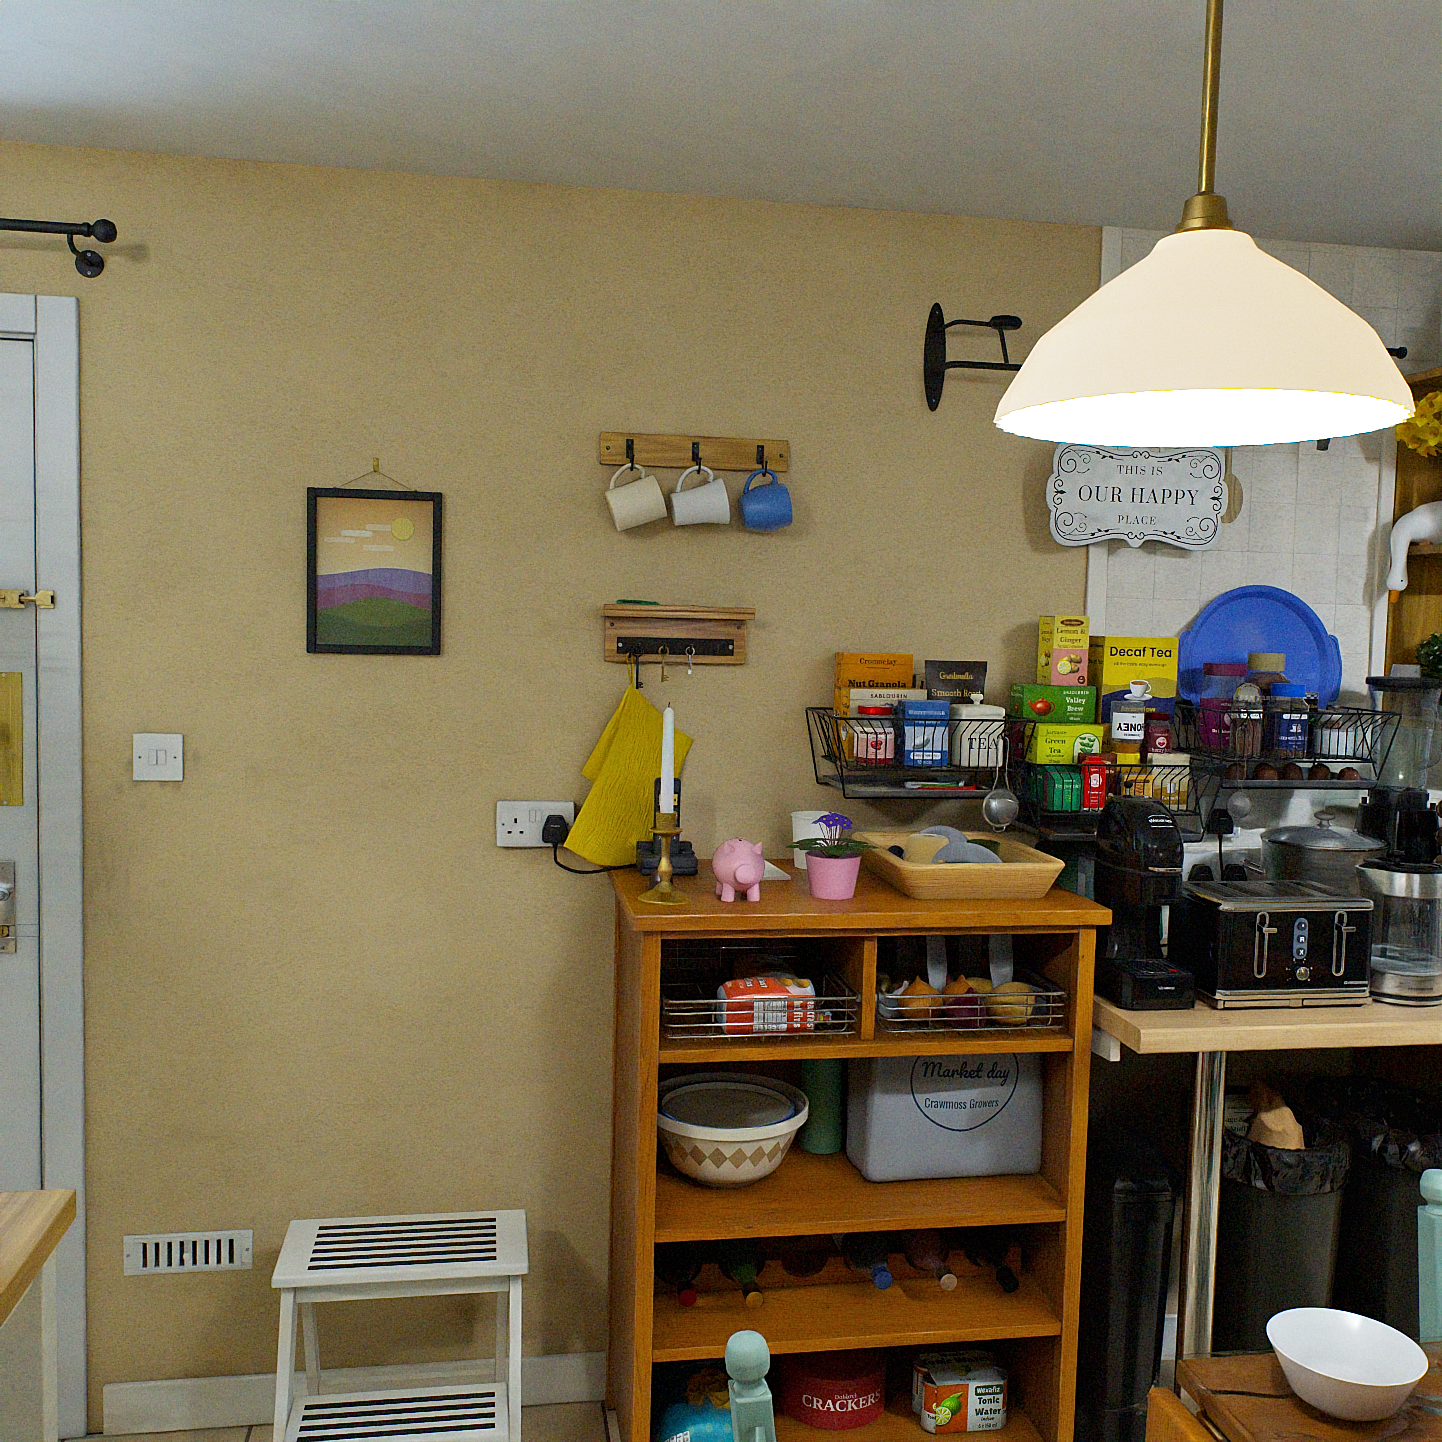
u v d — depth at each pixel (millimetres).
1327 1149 2353
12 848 2457
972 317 2678
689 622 2608
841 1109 2548
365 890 2563
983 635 2729
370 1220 2459
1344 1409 1361
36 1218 1521
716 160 2375
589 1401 2695
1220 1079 2269
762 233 2598
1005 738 2486
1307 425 1127
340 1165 2593
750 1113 2518
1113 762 2565
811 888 2315
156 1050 2521
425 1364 2639
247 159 2432
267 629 2499
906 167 2387
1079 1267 2327
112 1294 2540
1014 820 2665
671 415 2594
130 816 2483
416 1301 2636
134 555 2452
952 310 2670
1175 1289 2907
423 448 2522
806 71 1982
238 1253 2566
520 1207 2657
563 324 2548
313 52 1958
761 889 2365
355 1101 2589
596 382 2566
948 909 2238
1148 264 1005
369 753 2546
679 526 2612
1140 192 2491
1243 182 2422
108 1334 2544
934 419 2680
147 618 2463
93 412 2423
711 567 2628
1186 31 1818
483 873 2598
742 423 2618
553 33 1874
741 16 1806
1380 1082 2728
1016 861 2490
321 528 2496
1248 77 1963
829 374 2639
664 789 2240
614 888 2445
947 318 2670
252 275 2451
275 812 2525
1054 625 2630
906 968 2514
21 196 2378
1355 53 1874
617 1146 2574
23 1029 2483
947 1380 2453
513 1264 2308
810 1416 2457
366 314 2488
